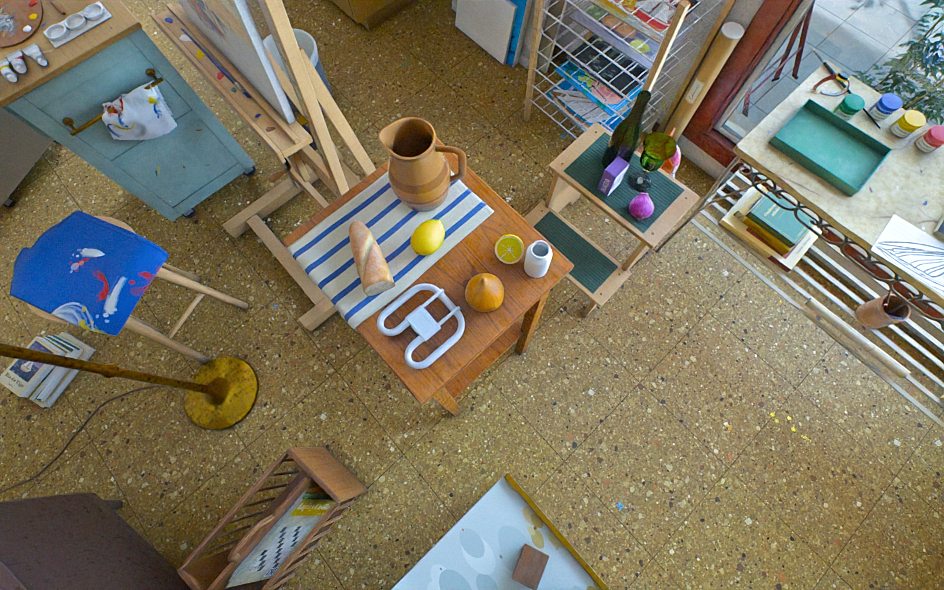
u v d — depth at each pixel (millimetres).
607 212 1376
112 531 1322
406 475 1546
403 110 2069
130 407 1637
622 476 1534
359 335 1715
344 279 879
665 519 1488
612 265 1556
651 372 1651
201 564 1270
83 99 1294
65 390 1662
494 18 2024
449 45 2196
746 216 1519
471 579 845
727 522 1483
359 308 857
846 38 2172
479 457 1562
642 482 1527
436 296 839
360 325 849
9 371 1573
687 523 1483
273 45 1910
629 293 1754
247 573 1259
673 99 1808
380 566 1455
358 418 1612
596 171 1418
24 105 1206
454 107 2070
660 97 1851
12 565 1025
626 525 1484
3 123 1787
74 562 1136
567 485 1527
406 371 818
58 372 1627
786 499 1503
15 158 1861
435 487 1532
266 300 1768
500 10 1974
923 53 1391
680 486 1521
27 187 1960
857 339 1405
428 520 1498
